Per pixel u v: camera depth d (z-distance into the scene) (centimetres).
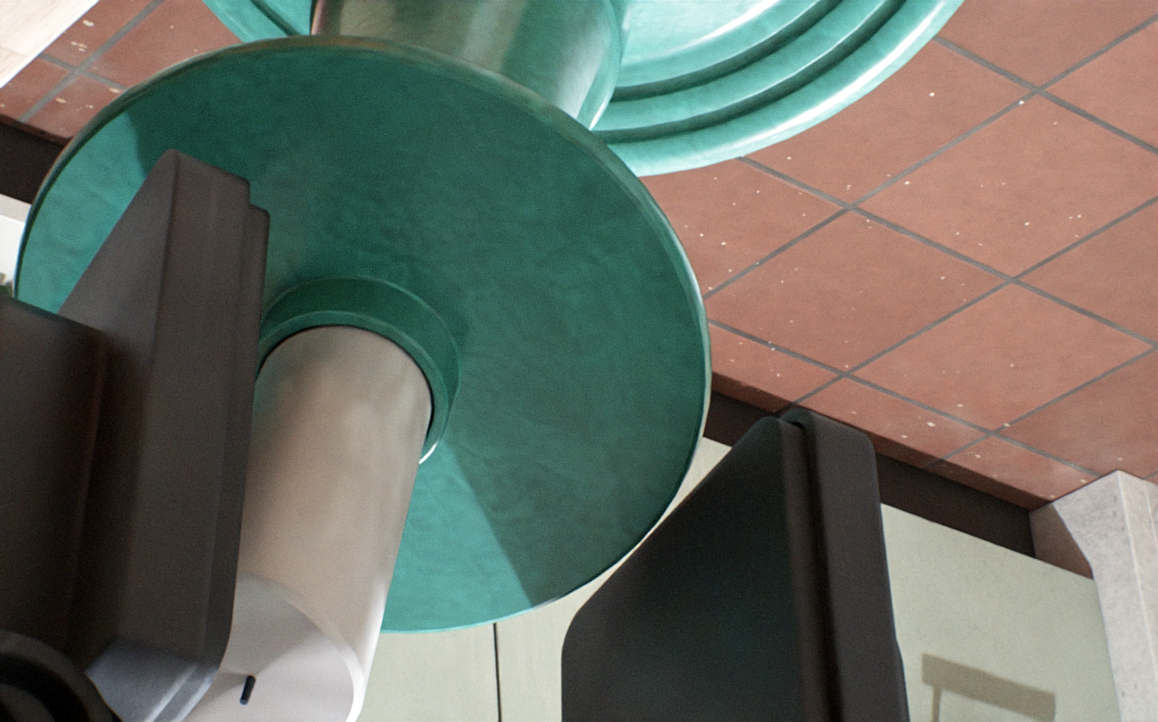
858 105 210.4
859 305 237.0
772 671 17.7
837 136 213.9
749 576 18.4
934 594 246.2
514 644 208.0
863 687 17.4
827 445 18.7
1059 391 253.1
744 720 17.8
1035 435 260.5
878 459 260.9
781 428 18.8
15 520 15.6
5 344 16.4
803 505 18.4
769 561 18.2
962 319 240.3
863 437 19.0
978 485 269.0
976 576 251.7
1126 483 267.5
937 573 247.9
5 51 54.1
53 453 16.1
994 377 249.9
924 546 248.3
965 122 213.4
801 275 231.9
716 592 18.7
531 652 208.9
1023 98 211.1
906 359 245.9
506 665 206.5
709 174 217.4
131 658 14.6
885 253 229.7
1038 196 223.5
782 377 247.3
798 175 218.4
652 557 19.8
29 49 54.1
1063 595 259.8
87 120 205.4
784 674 17.5
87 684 14.5
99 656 14.6
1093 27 203.6
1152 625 260.1
